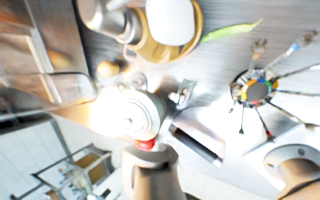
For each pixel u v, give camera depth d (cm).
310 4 15.8
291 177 20.1
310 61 18.1
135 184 14.0
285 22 17.3
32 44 24.7
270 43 18.8
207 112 27.6
